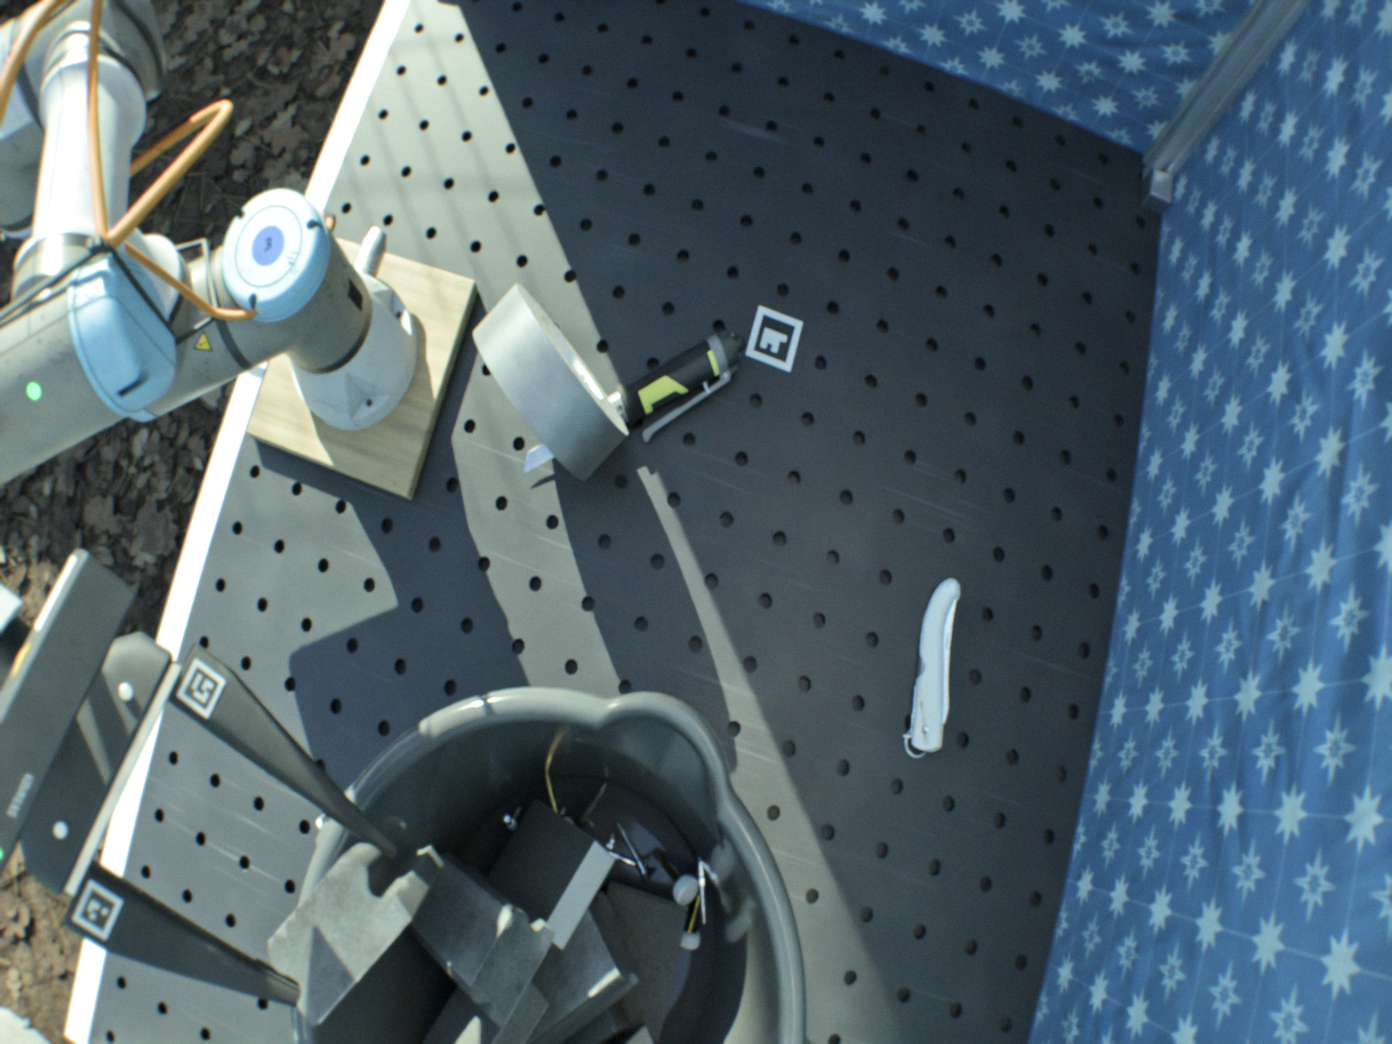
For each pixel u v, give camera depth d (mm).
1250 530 588
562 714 547
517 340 675
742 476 825
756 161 883
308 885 526
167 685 365
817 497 821
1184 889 560
